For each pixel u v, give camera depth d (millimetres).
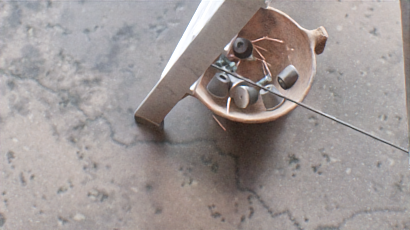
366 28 2621
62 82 2521
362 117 2488
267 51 2545
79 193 2371
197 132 2458
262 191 2383
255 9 1950
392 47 2593
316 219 2350
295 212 2358
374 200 2377
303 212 2358
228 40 2062
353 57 2575
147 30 2604
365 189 2391
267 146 2443
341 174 2409
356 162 2426
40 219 2336
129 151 2428
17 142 2434
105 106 2489
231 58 2550
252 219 2347
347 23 2627
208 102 2400
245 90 2439
